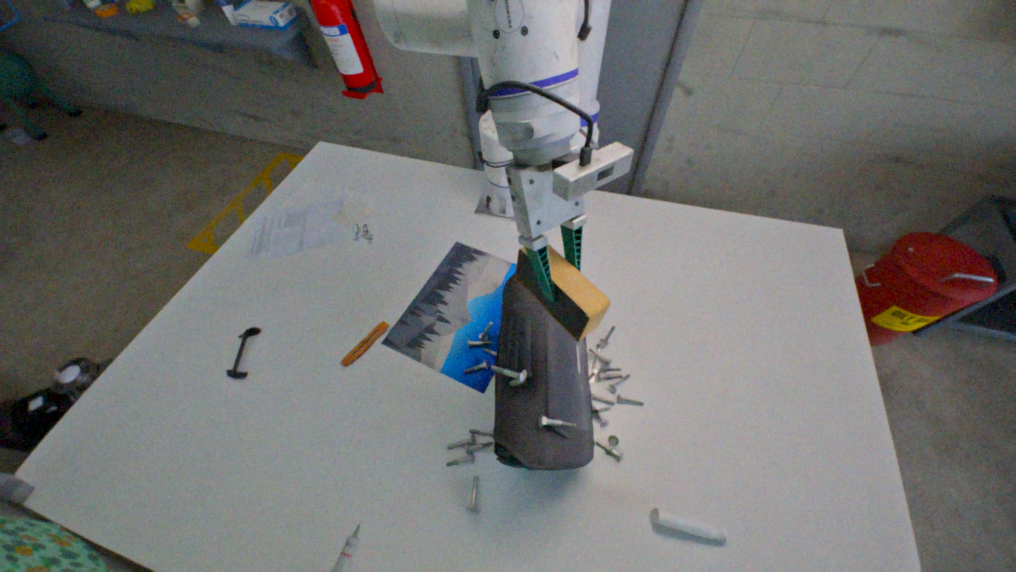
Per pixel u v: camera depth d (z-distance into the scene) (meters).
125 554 0.758
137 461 0.854
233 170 2.567
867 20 1.256
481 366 0.928
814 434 0.833
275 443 0.864
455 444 0.835
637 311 1.018
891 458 0.802
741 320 0.992
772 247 1.121
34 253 2.210
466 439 0.837
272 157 2.634
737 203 1.965
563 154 0.403
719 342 0.959
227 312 1.064
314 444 0.859
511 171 0.412
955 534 1.324
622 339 0.973
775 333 0.968
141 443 0.876
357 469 0.826
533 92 0.320
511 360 0.617
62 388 1.516
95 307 1.987
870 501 0.761
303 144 2.637
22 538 0.679
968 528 1.331
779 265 1.084
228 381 0.951
